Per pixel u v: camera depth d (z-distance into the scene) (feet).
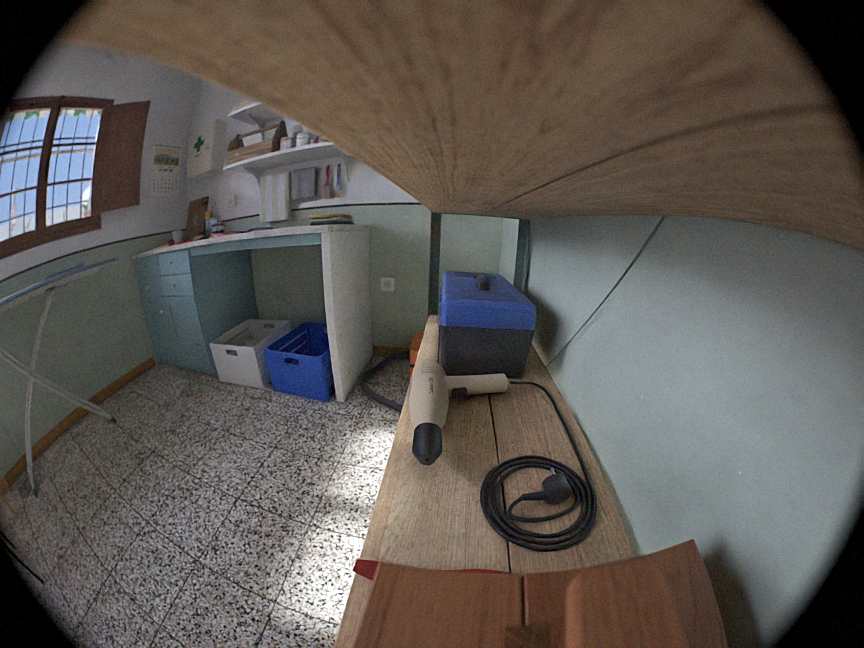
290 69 0.174
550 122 0.306
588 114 0.247
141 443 2.601
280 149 4.020
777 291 0.300
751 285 0.405
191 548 1.543
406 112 0.328
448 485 1.140
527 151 0.473
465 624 0.299
